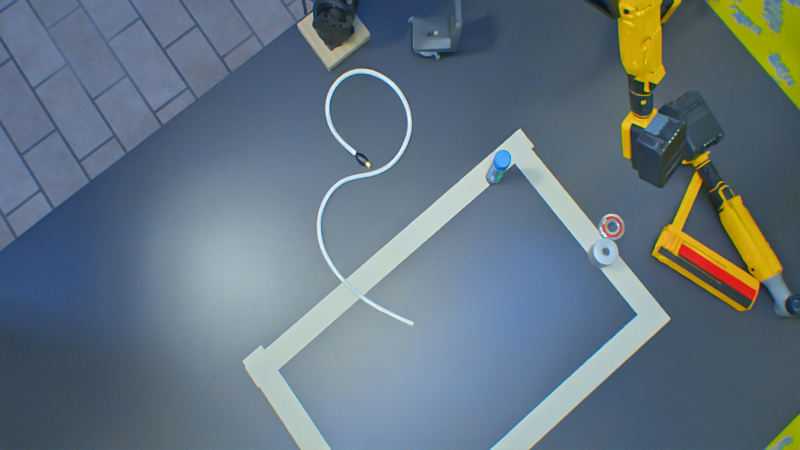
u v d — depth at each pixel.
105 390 1.017
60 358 1.026
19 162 1.913
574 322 1.042
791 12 1.014
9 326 1.034
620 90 1.116
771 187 1.086
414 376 1.024
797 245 1.068
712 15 1.143
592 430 1.011
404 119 1.104
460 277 1.054
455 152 1.094
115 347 1.029
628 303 1.048
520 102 1.111
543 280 1.054
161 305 1.042
